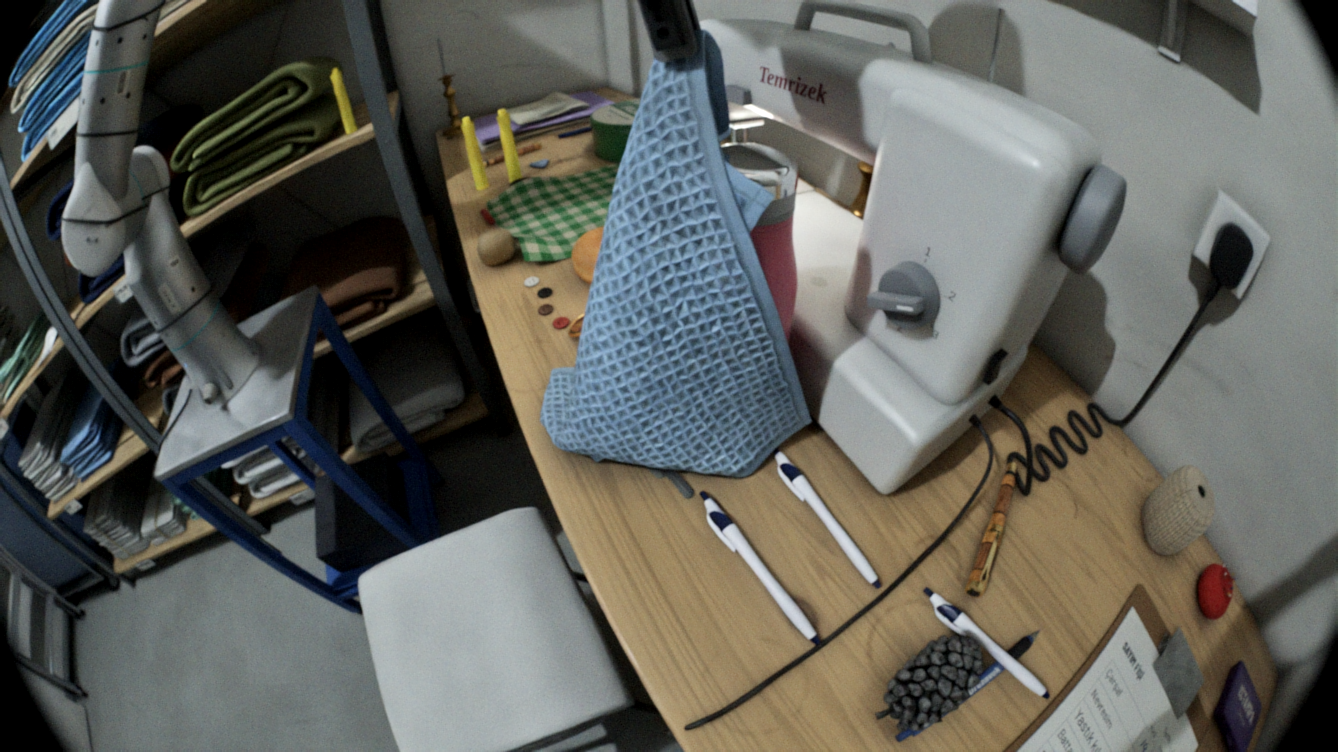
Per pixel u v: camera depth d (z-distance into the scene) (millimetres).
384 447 1115
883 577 278
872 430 299
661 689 236
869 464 314
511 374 426
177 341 394
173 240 352
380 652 445
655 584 288
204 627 715
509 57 1048
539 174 757
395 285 879
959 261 222
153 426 623
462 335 1007
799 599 274
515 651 452
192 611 736
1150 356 287
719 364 288
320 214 1031
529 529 580
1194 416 240
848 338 324
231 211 840
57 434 409
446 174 811
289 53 695
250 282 793
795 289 275
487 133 901
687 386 294
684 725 219
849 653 243
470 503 1133
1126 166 252
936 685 186
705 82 201
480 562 535
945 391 268
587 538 313
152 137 391
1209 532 214
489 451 1252
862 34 470
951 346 250
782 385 311
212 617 750
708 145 212
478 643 464
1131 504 273
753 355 285
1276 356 130
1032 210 169
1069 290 369
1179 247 224
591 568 296
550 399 386
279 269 1040
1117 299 313
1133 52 184
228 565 892
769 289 249
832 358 317
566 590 531
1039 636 220
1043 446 330
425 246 826
